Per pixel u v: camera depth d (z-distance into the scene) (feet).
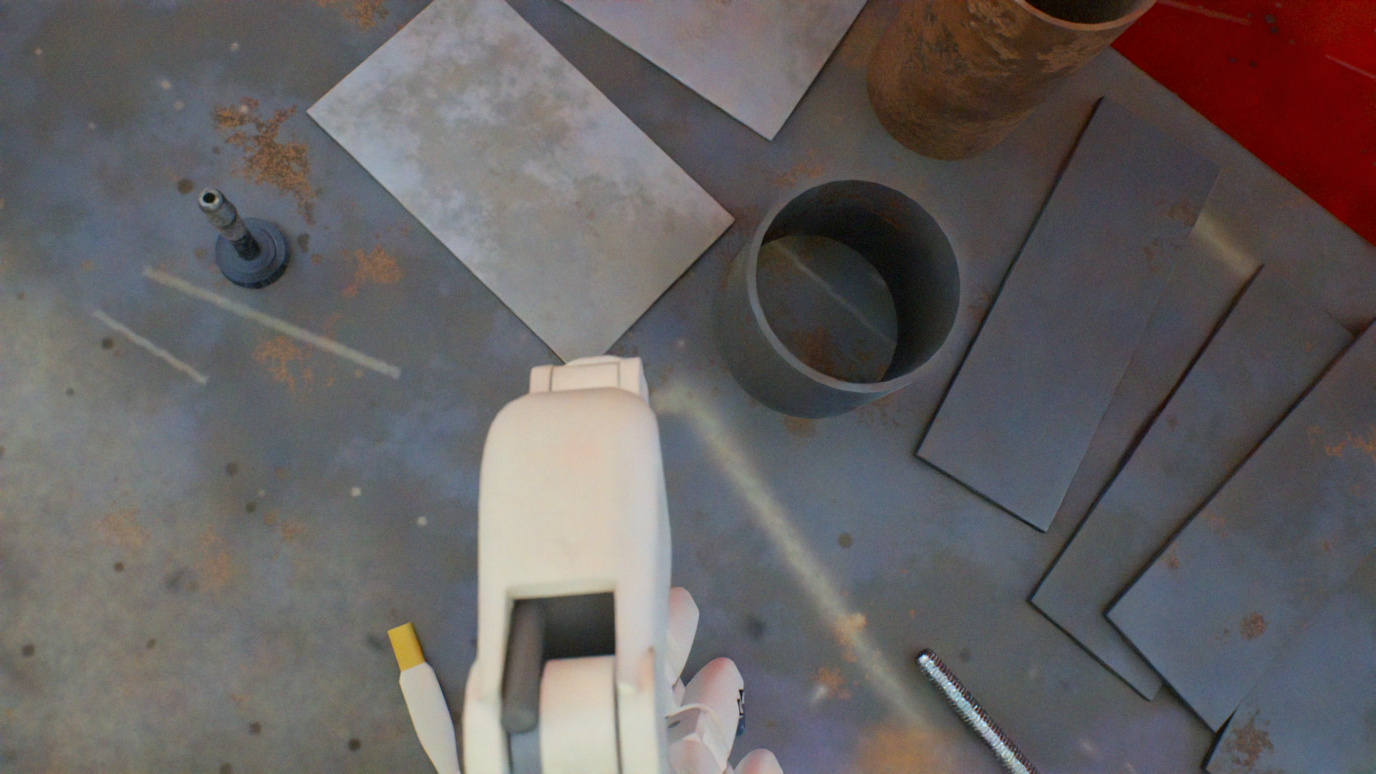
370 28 1.029
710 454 0.989
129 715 0.889
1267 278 1.080
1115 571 1.003
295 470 0.942
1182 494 1.025
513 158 1.016
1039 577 1.003
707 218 1.027
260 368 0.956
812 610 0.972
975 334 1.042
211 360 0.952
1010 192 1.075
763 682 0.955
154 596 0.909
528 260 0.998
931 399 1.024
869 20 1.093
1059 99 1.102
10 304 0.941
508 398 0.977
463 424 0.967
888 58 1.018
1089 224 1.068
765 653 0.960
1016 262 1.052
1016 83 0.907
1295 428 1.041
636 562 0.374
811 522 0.988
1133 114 1.098
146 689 0.895
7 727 0.877
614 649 0.384
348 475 0.947
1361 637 1.019
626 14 1.058
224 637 0.910
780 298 1.025
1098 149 1.085
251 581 0.921
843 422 1.009
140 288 0.957
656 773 0.337
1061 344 1.040
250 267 0.948
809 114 1.066
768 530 0.982
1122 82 1.114
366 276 0.983
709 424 0.994
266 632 0.914
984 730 0.950
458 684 0.925
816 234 1.038
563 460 0.397
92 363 0.939
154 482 0.927
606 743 0.340
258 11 1.019
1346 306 1.095
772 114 1.056
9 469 0.915
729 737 0.767
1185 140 1.110
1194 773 0.985
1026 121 1.093
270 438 0.945
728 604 0.965
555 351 0.985
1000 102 0.943
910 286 0.993
